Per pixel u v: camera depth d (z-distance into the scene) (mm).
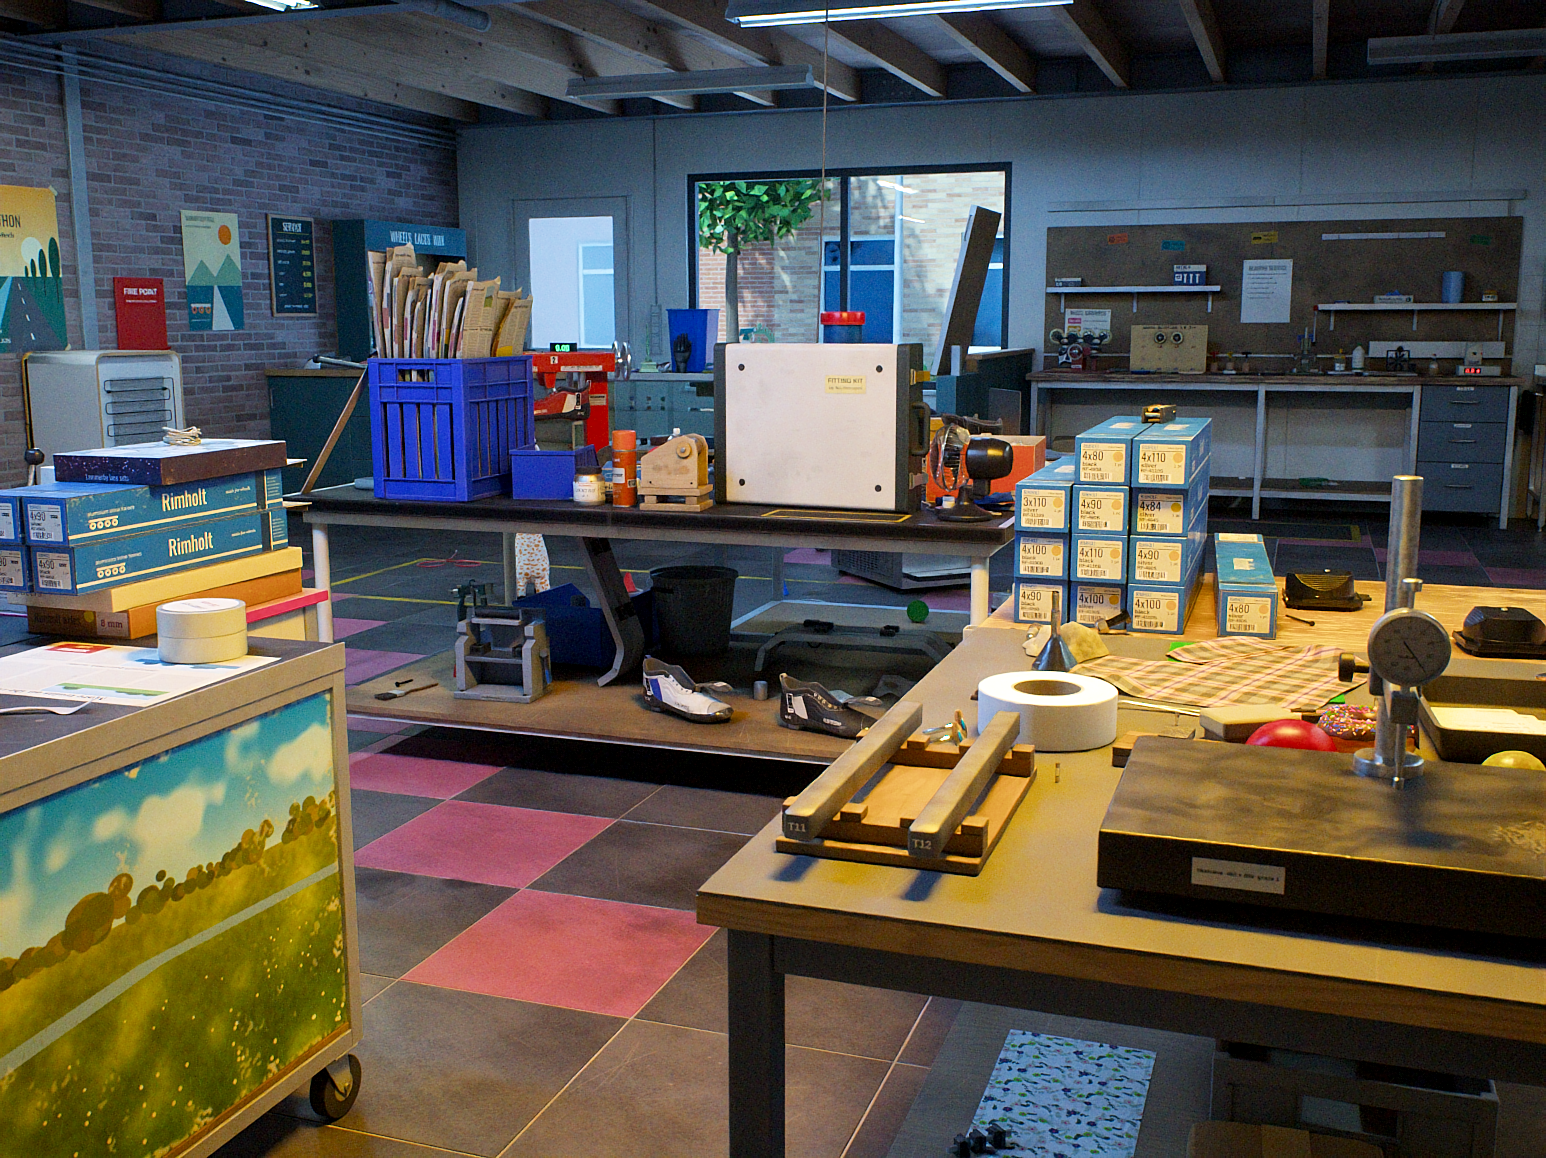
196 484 2483
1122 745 1604
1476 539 8594
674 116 10822
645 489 3879
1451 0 7052
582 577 7450
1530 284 9246
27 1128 1793
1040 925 1187
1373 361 9602
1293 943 1151
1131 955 1144
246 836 2143
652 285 11209
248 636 2368
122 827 1913
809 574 7513
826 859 1333
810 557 8040
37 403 7740
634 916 3241
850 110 10501
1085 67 9830
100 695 2001
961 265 7972
